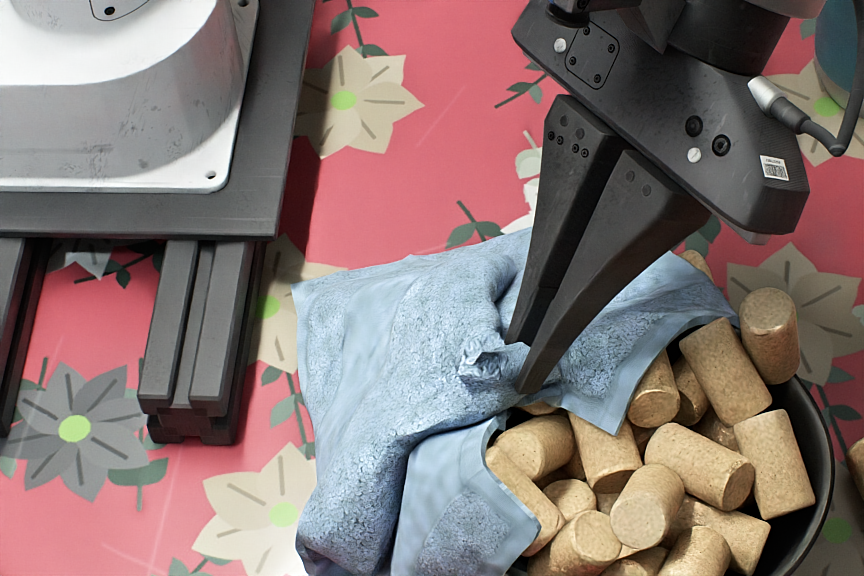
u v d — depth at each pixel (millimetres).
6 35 1046
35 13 1025
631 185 861
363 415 952
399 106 1160
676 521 921
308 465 1033
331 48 1189
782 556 929
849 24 1078
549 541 905
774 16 835
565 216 890
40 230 1071
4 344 1047
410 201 1122
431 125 1151
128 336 1086
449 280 964
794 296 1068
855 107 817
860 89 821
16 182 1083
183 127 1068
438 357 933
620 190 865
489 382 911
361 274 1079
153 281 1105
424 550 922
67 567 1010
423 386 931
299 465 1033
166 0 1043
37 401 1067
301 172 1139
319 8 1208
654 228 857
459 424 919
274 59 1124
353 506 931
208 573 1003
